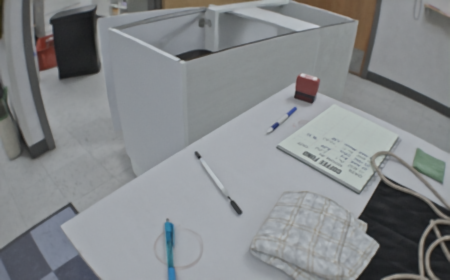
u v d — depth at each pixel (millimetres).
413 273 374
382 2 2377
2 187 1424
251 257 413
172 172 546
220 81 1036
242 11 1550
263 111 729
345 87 2665
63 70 2540
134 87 1199
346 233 422
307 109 749
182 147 1081
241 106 1185
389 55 2589
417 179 554
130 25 1267
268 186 530
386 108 2410
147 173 539
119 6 3807
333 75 1628
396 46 2498
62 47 2404
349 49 1627
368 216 476
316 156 588
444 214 470
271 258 395
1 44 1407
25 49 1317
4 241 1117
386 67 2667
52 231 1261
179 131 1051
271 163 579
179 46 1602
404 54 2477
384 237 439
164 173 542
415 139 671
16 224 1237
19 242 1151
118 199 484
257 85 1192
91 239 413
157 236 432
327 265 359
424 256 399
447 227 443
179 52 1623
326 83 1611
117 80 1317
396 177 558
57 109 2151
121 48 1161
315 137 639
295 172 562
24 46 1305
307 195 479
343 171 555
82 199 1459
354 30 1566
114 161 1716
